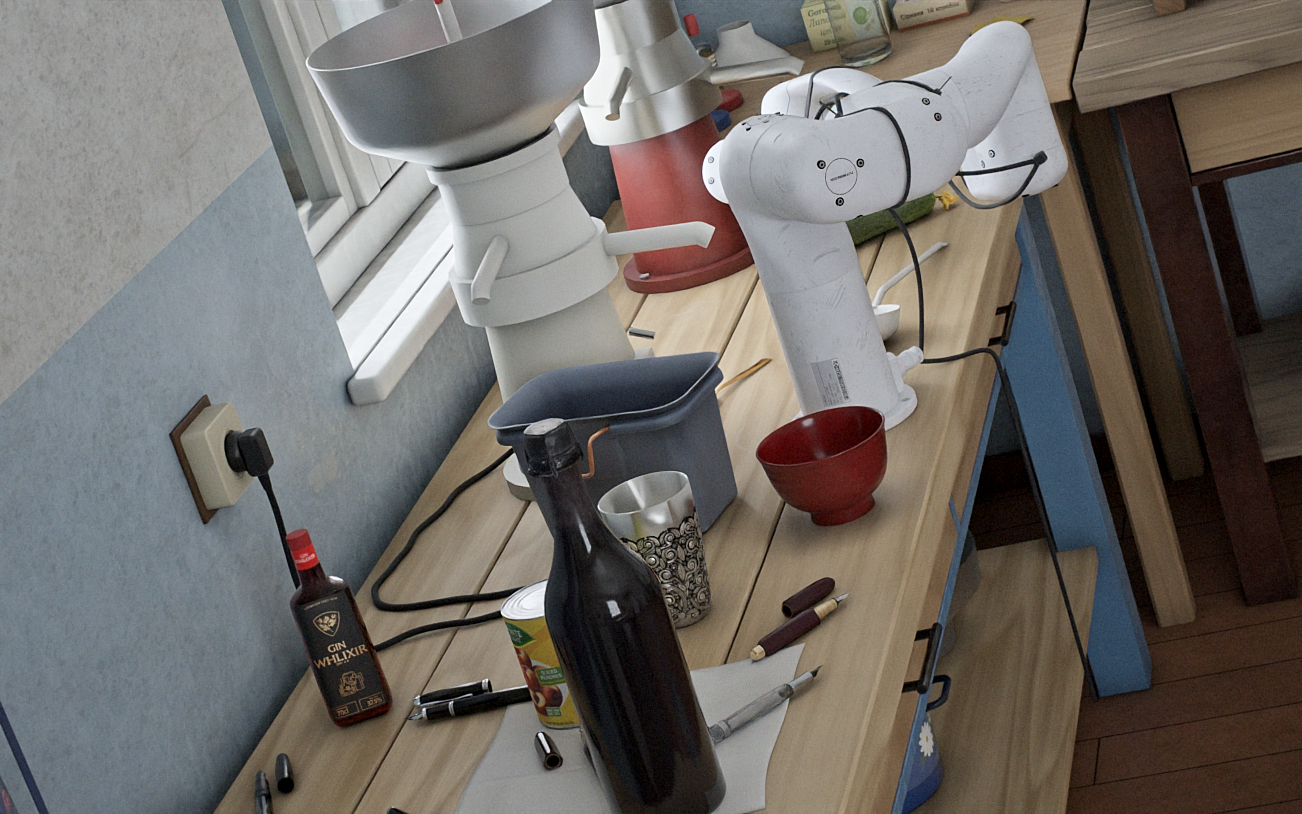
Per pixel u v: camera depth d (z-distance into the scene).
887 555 2.396
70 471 2.287
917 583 2.378
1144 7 3.840
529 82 2.621
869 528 2.463
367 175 3.301
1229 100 3.609
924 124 2.582
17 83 2.346
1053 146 2.781
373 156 3.331
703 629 2.374
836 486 2.454
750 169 2.603
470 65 2.595
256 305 2.695
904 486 2.527
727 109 4.020
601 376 2.667
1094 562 3.625
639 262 3.349
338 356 2.852
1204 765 3.477
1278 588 3.817
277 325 2.730
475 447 3.001
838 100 2.614
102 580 2.296
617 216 3.688
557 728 2.275
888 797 2.328
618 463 2.567
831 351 2.656
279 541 2.627
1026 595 3.583
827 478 2.451
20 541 2.188
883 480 2.556
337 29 3.313
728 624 2.367
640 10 3.234
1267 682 3.623
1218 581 3.941
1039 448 3.629
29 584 2.186
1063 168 2.788
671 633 2.026
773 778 2.081
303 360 2.769
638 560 2.021
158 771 2.311
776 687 2.221
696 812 2.040
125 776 2.258
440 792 2.237
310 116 3.227
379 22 2.844
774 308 2.671
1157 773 3.497
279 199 2.800
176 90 2.633
